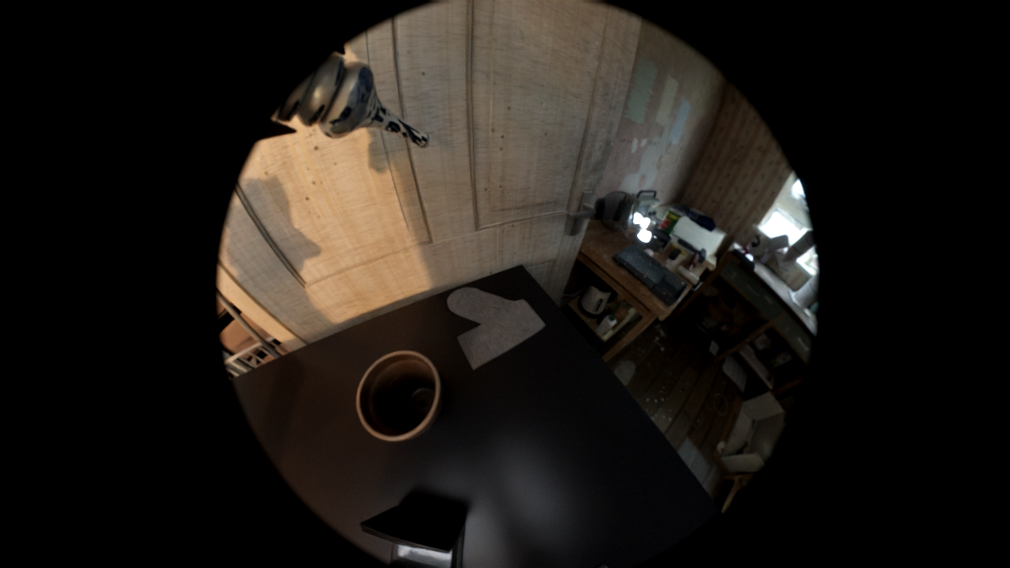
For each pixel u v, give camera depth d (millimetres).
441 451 228
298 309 291
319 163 182
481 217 413
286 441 172
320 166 186
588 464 227
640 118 606
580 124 354
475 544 147
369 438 220
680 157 996
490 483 206
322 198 216
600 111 342
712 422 909
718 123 874
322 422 215
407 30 119
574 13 162
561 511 183
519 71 227
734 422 870
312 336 349
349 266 315
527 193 425
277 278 230
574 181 466
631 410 281
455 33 148
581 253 848
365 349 318
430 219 349
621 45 226
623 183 869
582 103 317
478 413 271
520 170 374
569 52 222
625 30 198
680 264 737
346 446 203
